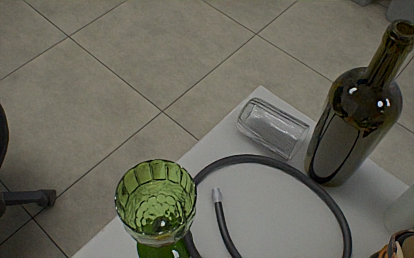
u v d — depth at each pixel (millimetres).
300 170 641
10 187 1402
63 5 1934
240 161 641
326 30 1889
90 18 1888
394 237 482
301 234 583
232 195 613
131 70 1717
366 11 1973
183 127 1563
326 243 576
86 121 1565
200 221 589
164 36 1837
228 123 687
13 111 1582
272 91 1676
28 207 1364
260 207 604
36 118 1566
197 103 1630
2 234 1308
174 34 1846
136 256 558
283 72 1736
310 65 1763
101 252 560
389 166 1493
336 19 1934
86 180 1426
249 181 627
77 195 1394
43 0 1951
